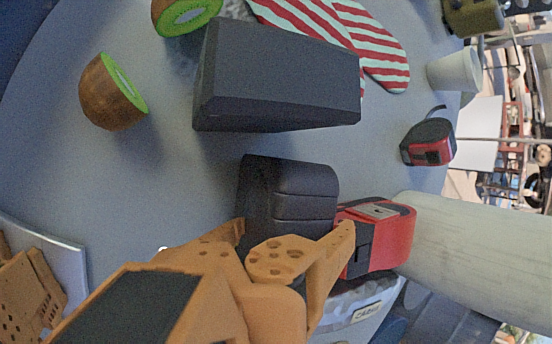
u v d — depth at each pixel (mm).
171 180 159
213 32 64
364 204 223
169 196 159
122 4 123
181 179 163
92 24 114
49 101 105
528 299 76
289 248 72
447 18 330
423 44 305
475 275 136
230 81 67
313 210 117
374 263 167
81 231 125
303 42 77
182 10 116
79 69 116
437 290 182
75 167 122
